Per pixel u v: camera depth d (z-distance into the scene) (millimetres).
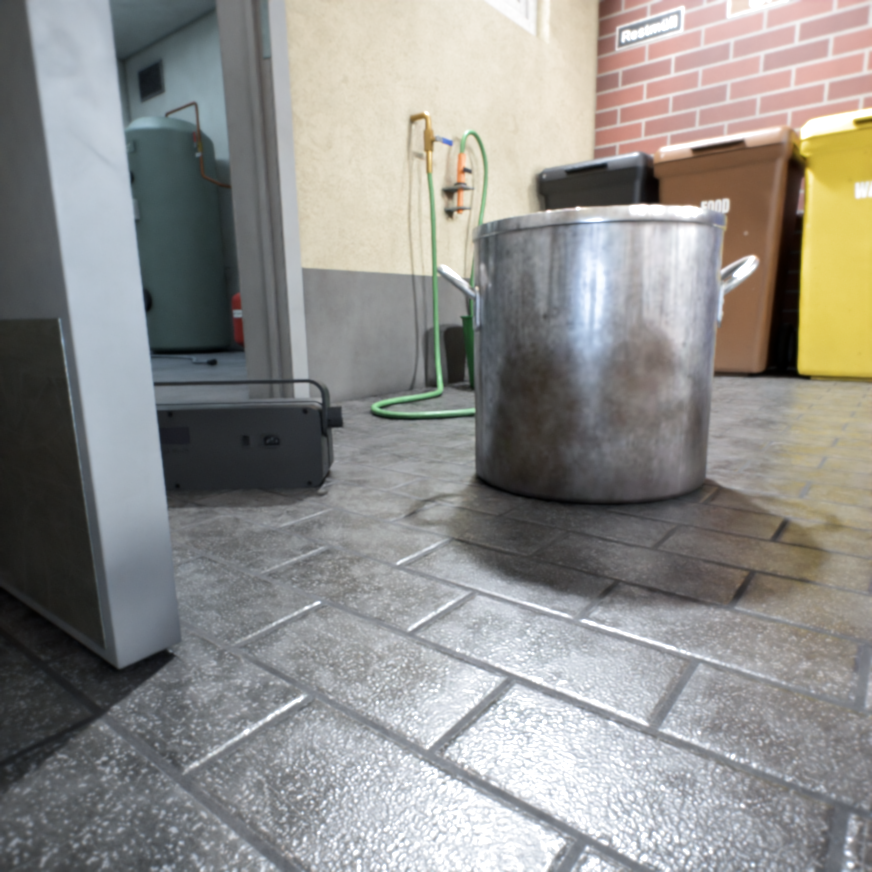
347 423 1510
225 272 5184
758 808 320
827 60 2472
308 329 1778
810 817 314
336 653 475
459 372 2396
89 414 408
